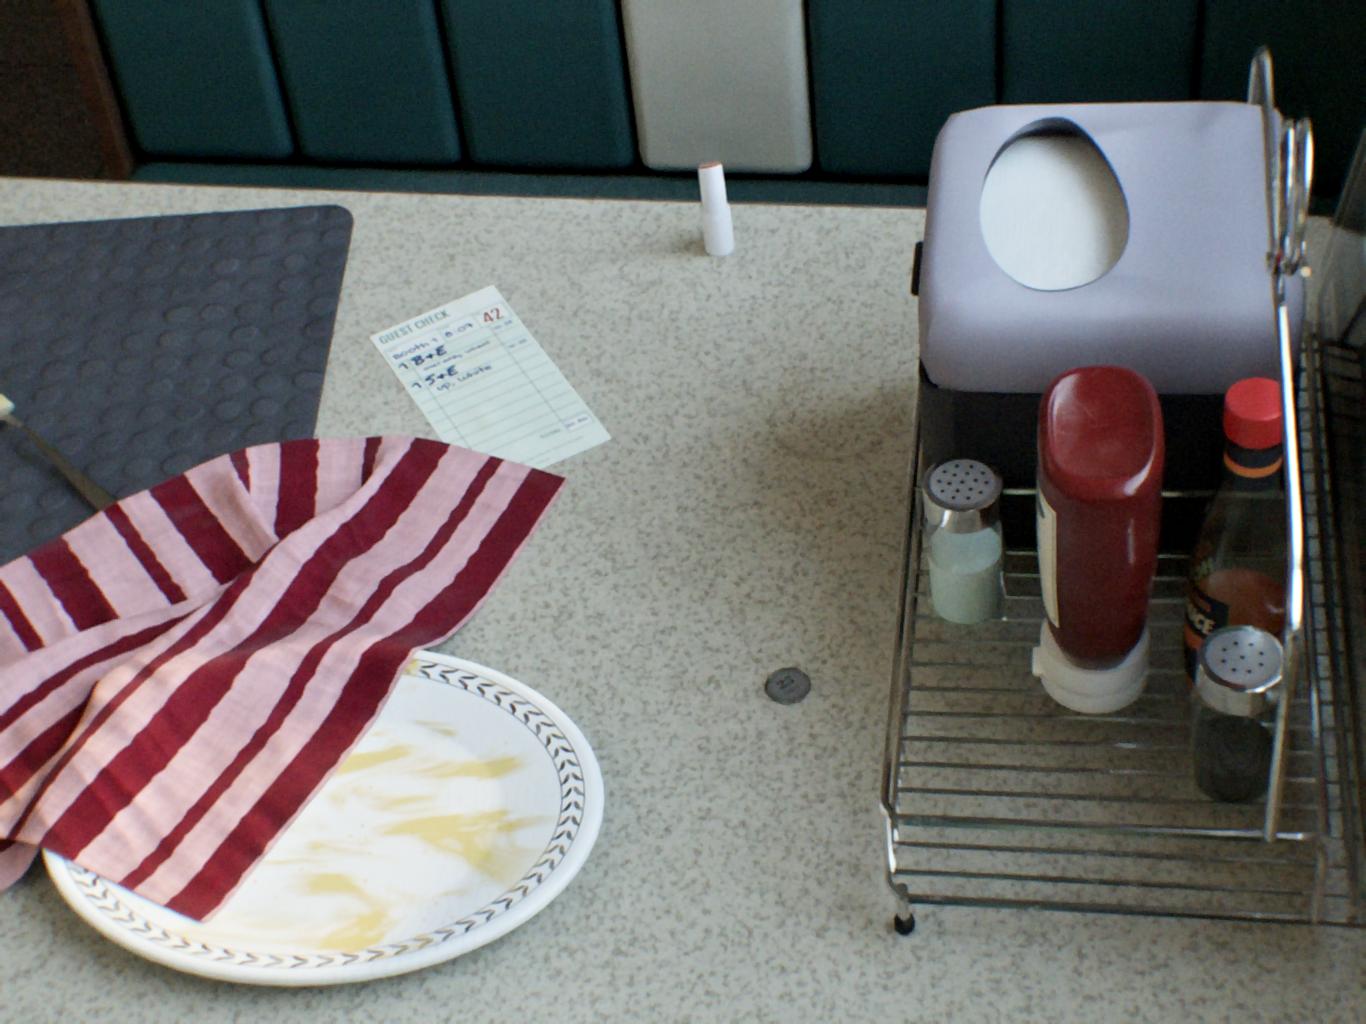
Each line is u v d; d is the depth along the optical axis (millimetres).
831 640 1247
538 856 1143
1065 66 1873
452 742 1211
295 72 2022
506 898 1126
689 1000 1099
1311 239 1433
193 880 1166
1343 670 1196
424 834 1171
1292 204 1147
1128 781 1161
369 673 1238
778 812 1171
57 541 1359
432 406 1414
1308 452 1257
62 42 3139
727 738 1208
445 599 1293
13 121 3020
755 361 1411
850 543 1296
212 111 2067
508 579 1305
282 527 1347
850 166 1976
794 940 1116
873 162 1968
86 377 1462
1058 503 1027
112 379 1458
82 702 1269
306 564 1304
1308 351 1299
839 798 1173
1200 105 1205
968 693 1211
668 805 1181
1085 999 1077
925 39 1881
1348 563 1161
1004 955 1098
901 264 1460
